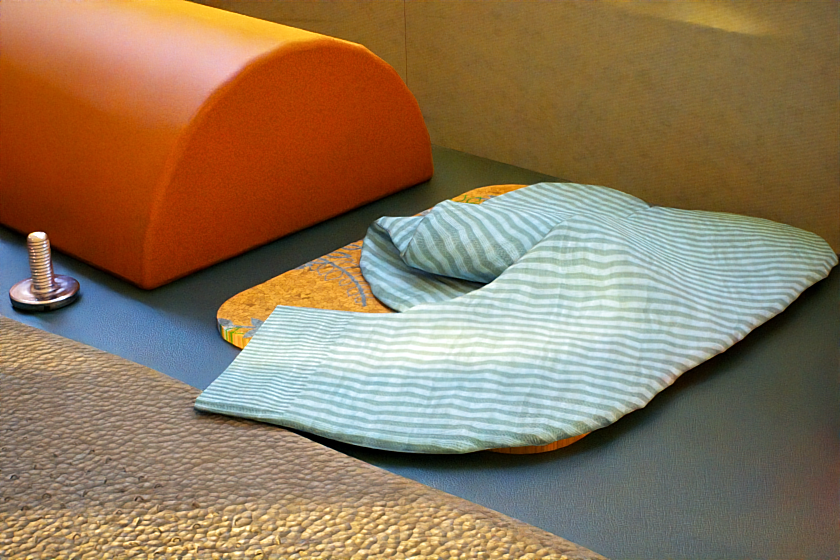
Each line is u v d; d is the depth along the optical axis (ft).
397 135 2.012
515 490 1.380
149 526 1.316
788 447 1.435
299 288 1.753
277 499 1.343
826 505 1.345
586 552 1.260
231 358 1.629
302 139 1.889
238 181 1.831
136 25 1.952
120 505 1.347
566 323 1.592
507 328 1.585
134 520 1.325
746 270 1.734
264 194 1.868
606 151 2.189
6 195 1.945
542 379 1.493
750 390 1.537
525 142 2.286
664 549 1.291
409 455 1.439
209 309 1.740
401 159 2.030
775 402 1.513
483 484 1.390
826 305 1.709
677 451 1.434
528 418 1.438
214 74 1.801
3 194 1.950
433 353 1.559
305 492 1.352
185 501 1.347
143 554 1.279
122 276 1.804
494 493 1.376
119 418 1.480
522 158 2.300
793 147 1.982
